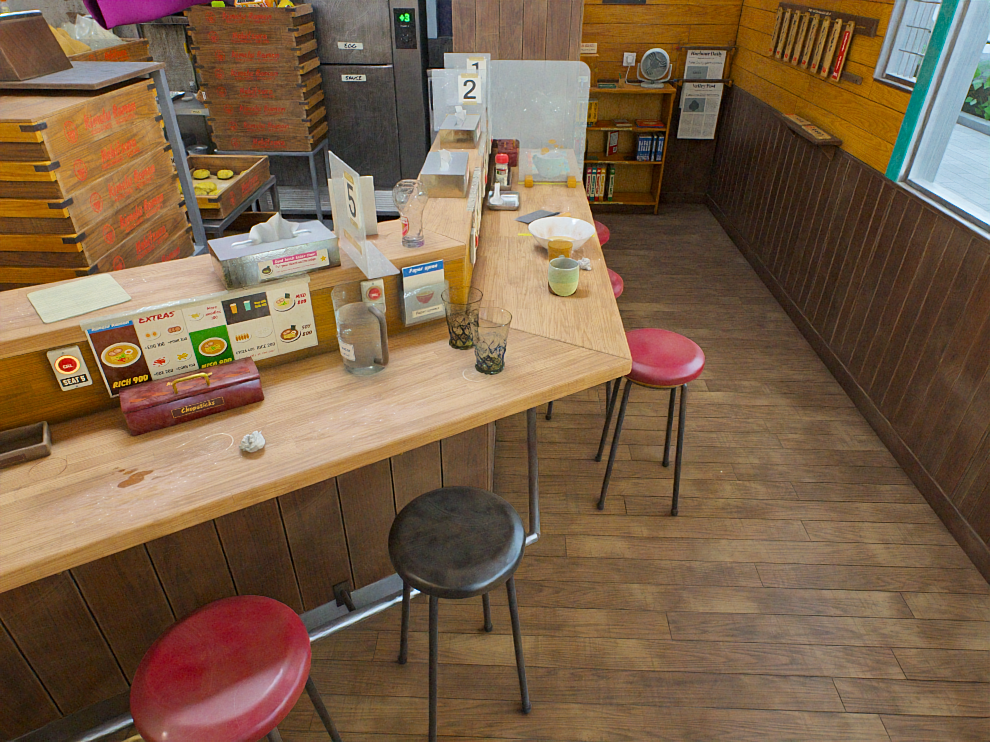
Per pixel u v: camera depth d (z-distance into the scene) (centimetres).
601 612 196.8
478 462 187.8
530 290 180.2
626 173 509.6
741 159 440.7
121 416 130.4
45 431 121.5
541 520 228.7
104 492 112.0
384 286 151.0
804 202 343.7
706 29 454.0
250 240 139.4
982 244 212.9
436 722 157.4
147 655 118.2
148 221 204.3
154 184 207.1
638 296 379.4
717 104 466.3
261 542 161.3
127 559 144.2
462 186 183.4
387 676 179.1
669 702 173.2
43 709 152.1
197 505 109.6
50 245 171.2
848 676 179.7
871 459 257.3
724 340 336.4
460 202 182.2
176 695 111.1
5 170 160.5
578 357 150.3
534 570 210.2
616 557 214.8
